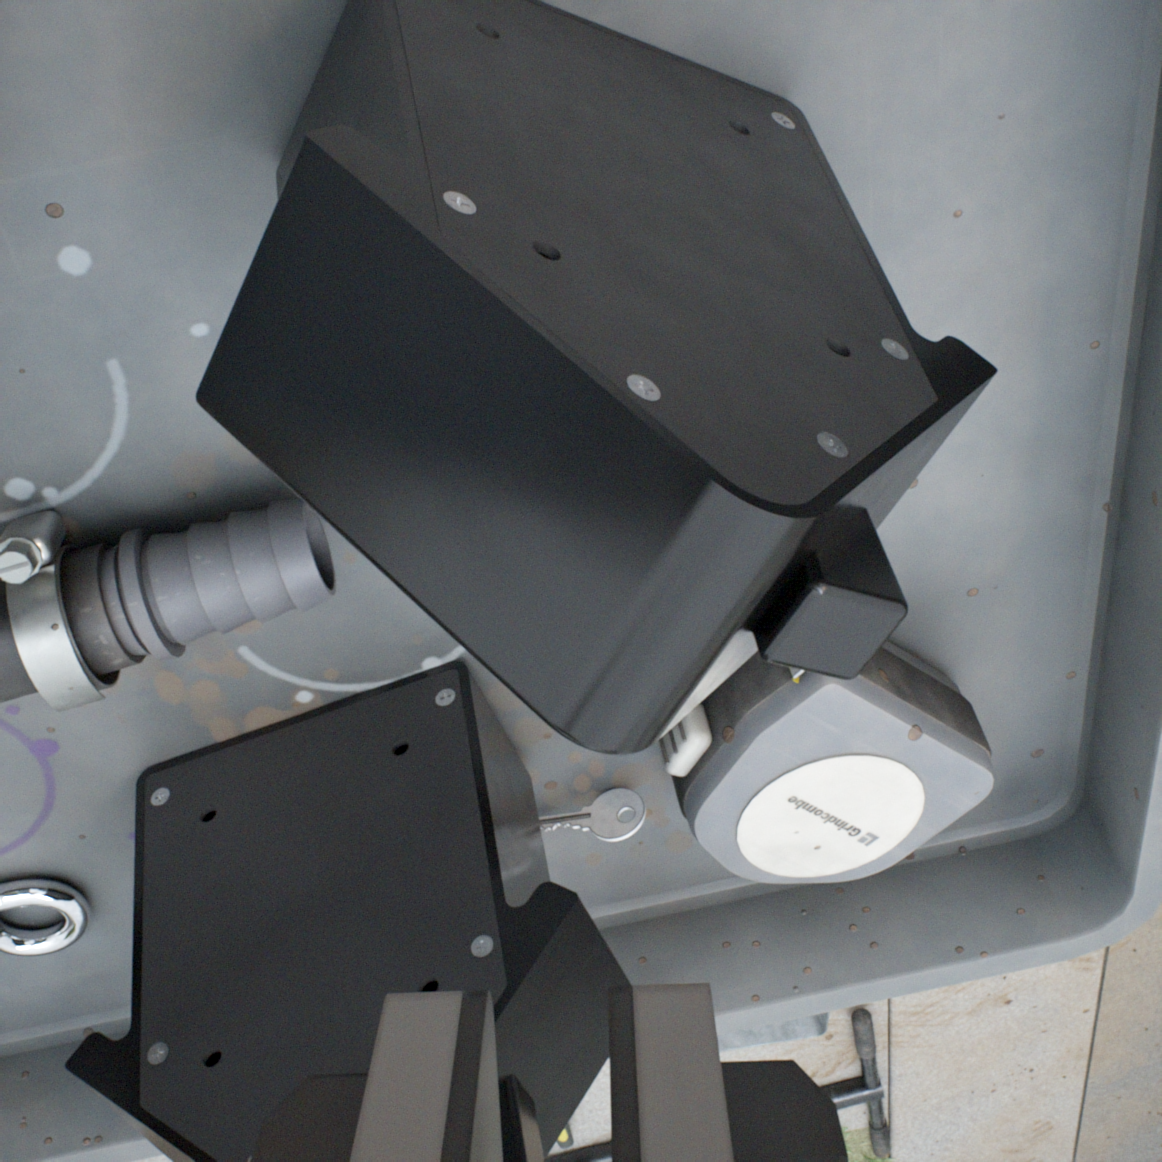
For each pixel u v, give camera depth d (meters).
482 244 0.268
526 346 0.258
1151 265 0.418
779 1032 2.177
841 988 0.547
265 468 0.425
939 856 0.576
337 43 0.340
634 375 0.260
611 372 0.258
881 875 0.574
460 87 0.305
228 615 0.414
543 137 0.306
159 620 0.412
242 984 0.431
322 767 0.470
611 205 0.299
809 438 0.271
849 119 0.383
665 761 0.484
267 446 0.293
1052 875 0.565
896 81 0.379
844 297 0.315
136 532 0.416
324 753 0.473
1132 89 0.390
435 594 0.283
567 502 0.264
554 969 0.416
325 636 0.467
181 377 0.402
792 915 0.568
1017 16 0.372
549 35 0.341
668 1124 0.098
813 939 0.560
